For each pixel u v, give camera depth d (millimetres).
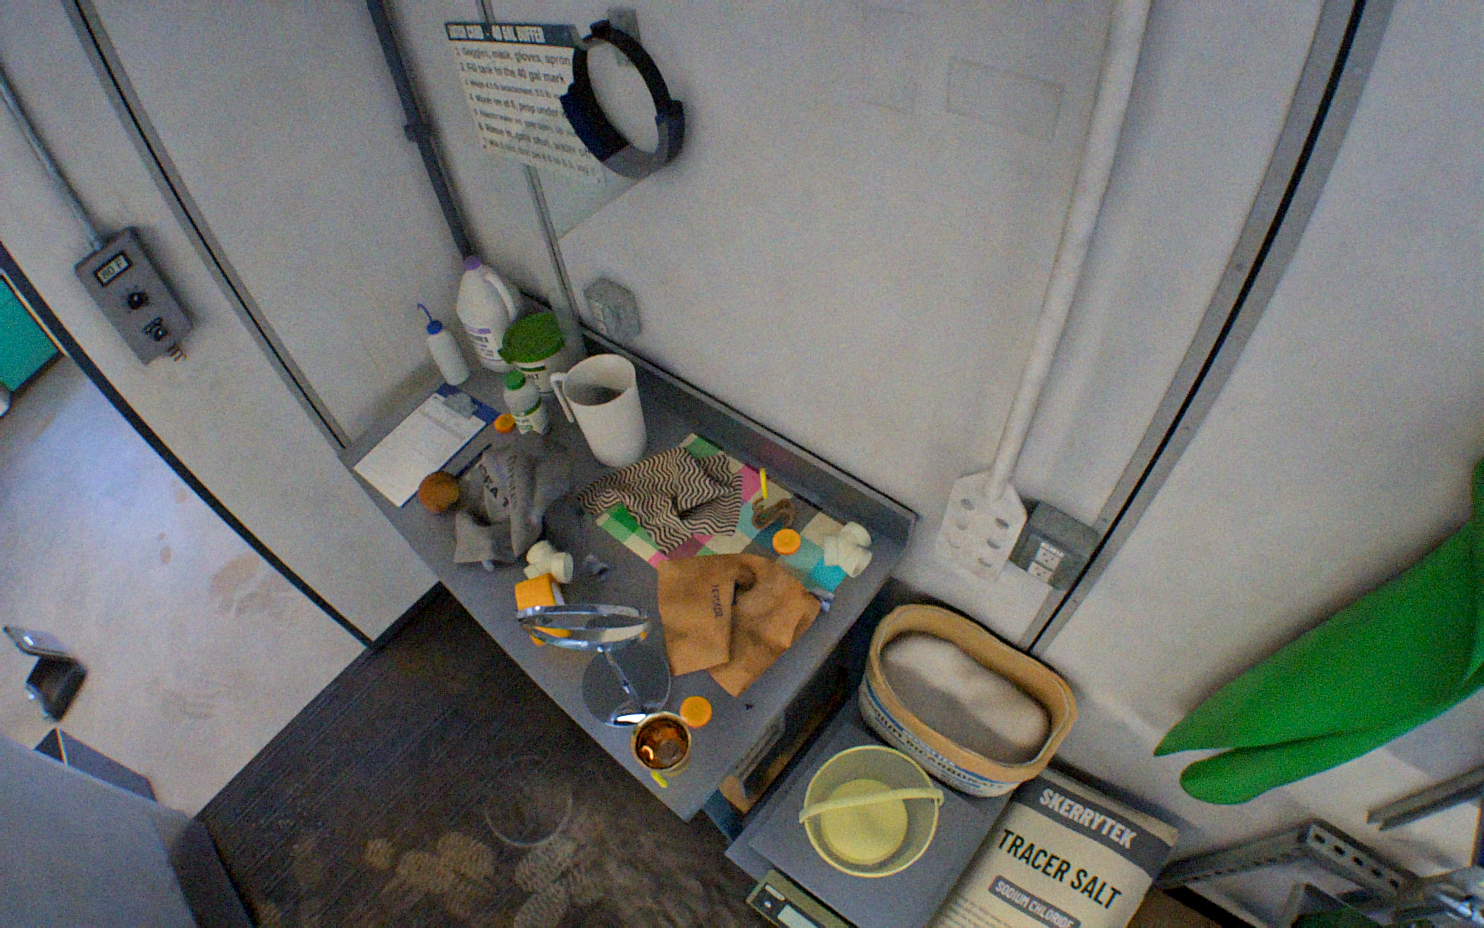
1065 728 1042
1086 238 542
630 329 1319
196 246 1071
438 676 1963
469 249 1598
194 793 1678
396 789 1723
